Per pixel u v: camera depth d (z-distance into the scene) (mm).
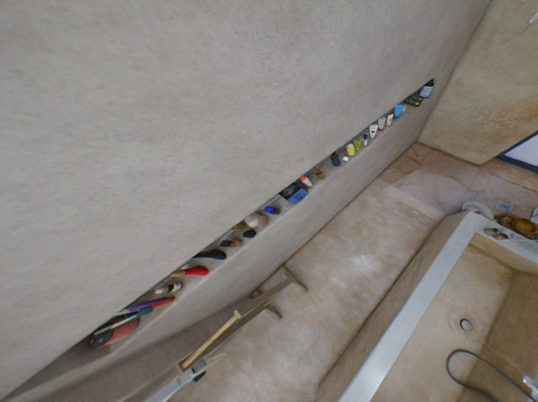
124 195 316
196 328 962
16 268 277
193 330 943
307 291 1450
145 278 490
